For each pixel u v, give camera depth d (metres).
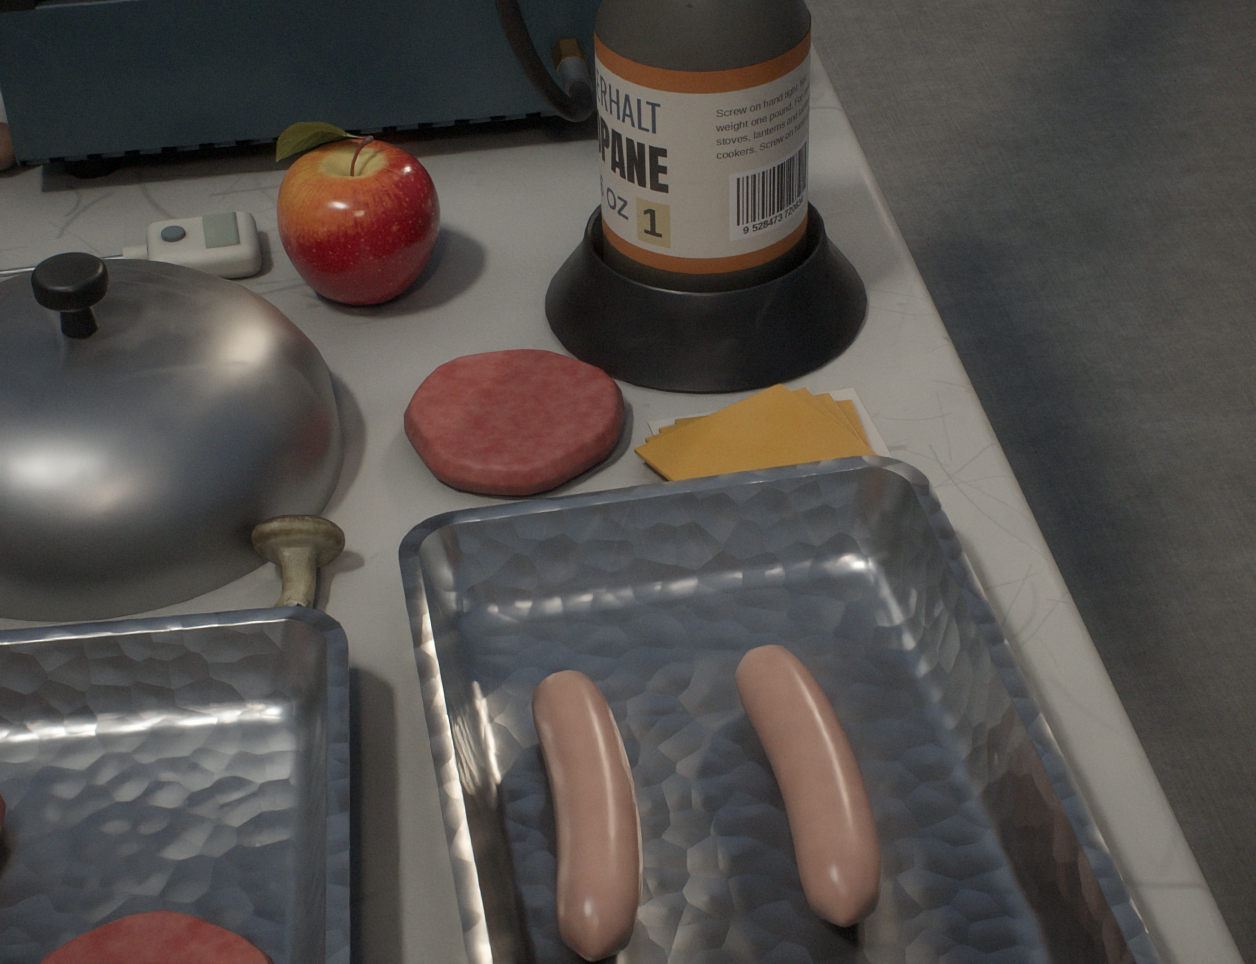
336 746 0.867
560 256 1.209
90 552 0.970
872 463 0.987
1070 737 0.918
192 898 0.859
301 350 1.055
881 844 0.871
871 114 2.842
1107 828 0.879
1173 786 1.928
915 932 0.837
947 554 0.938
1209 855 1.866
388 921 0.851
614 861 0.827
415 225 1.137
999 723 0.879
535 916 0.848
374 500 1.049
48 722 0.929
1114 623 2.090
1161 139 2.775
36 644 0.919
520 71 1.262
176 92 1.238
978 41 2.985
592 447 1.053
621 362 1.115
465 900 0.798
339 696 0.888
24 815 0.895
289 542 0.988
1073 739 0.917
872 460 0.989
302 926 0.841
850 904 0.819
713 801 0.891
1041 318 2.481
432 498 1.049
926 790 0.893
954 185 2.704
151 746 0.923
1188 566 2.151
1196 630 2.080
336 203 1.123
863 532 0.995
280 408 1.017
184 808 0.896
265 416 1.010
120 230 1.240
